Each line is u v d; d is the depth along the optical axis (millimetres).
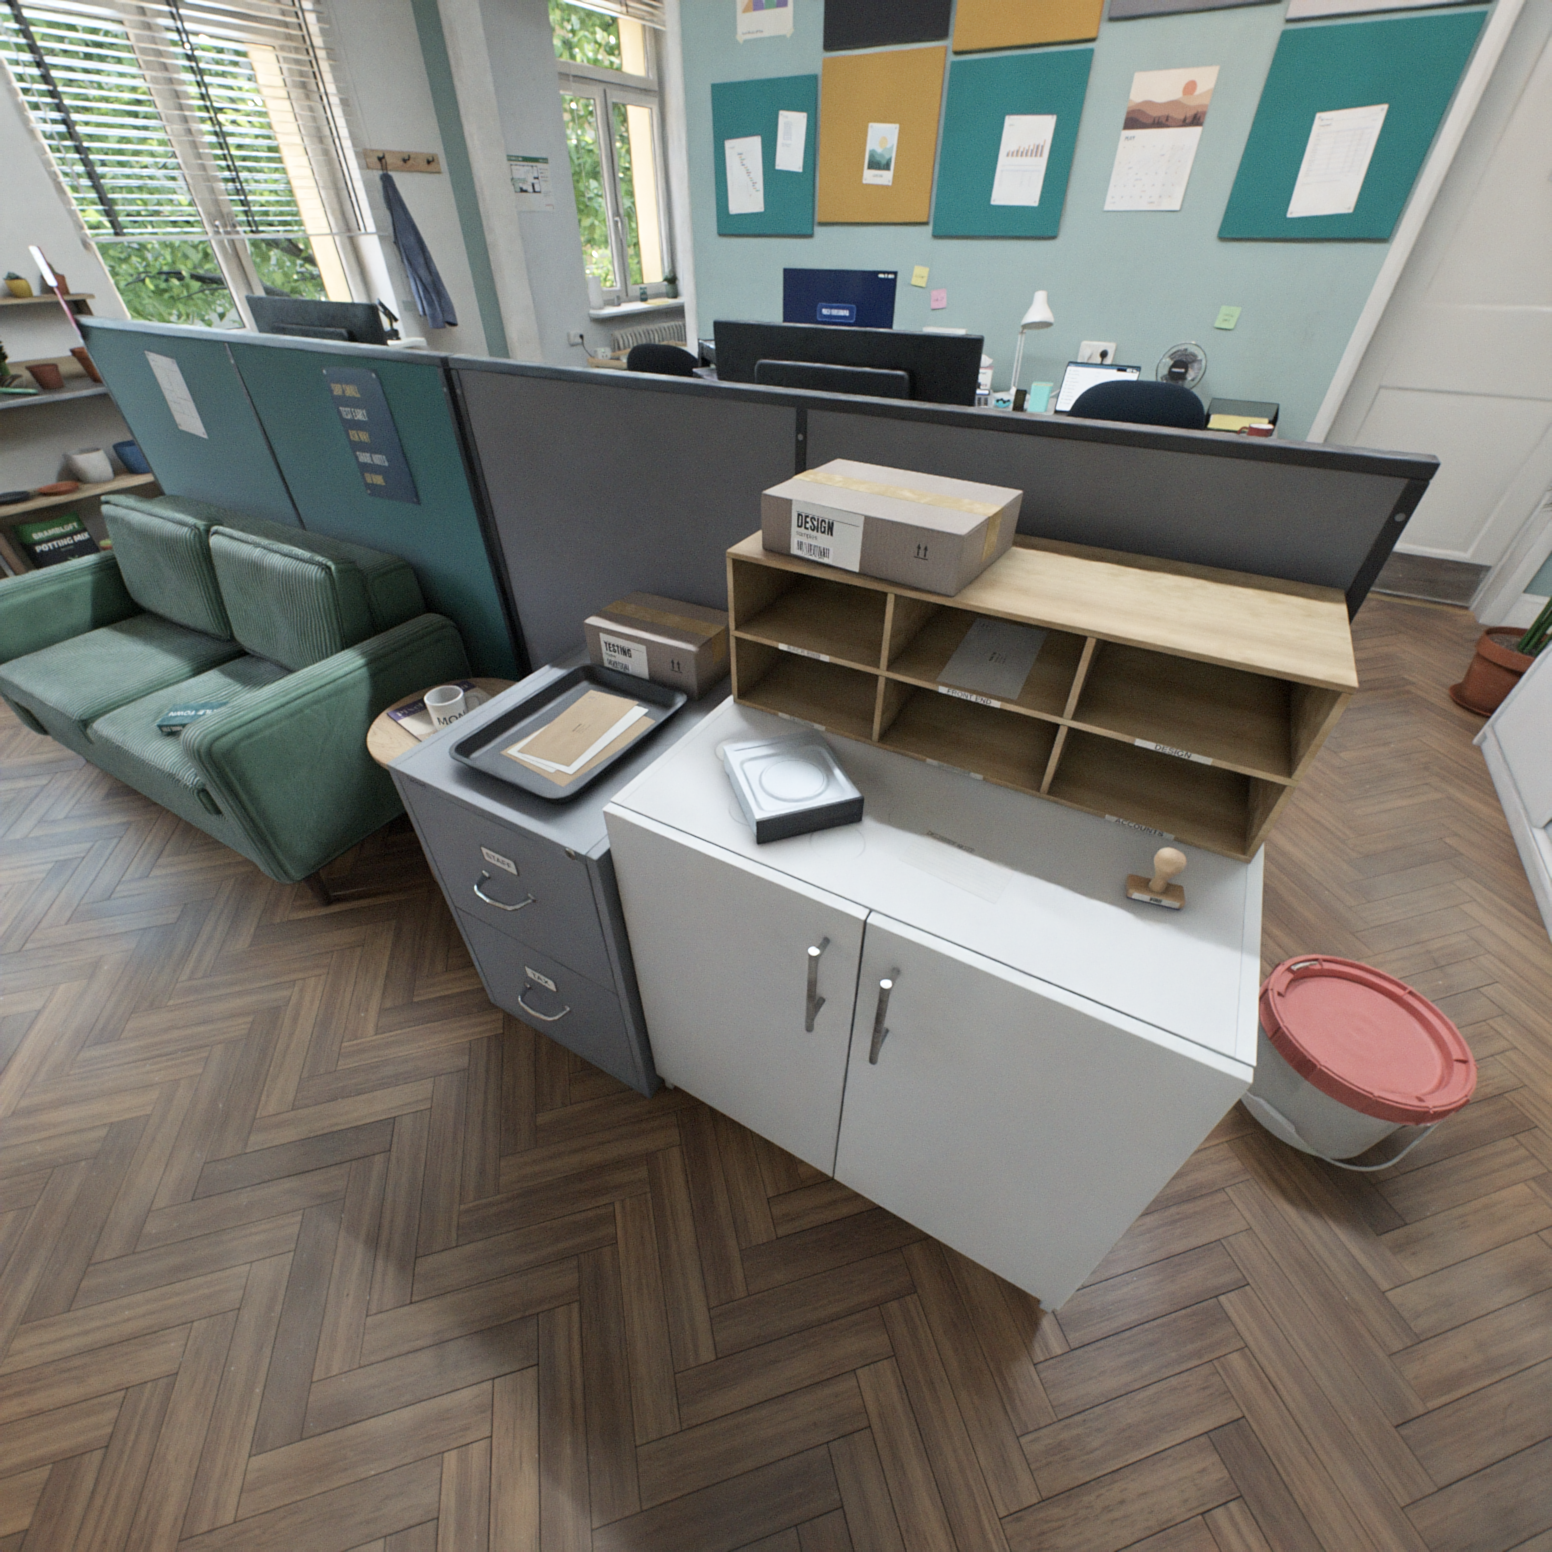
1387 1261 1234
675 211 6423
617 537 1497
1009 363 3510
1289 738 861
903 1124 1034
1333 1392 1097
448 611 1959
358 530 1962
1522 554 2972
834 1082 1069
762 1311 1182
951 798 984
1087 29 2744
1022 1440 1056
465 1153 1384
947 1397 1095
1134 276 3094
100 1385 1111
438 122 4313
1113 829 933
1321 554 909
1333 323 2868
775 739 1024
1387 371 2976
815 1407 1086
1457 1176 1342
